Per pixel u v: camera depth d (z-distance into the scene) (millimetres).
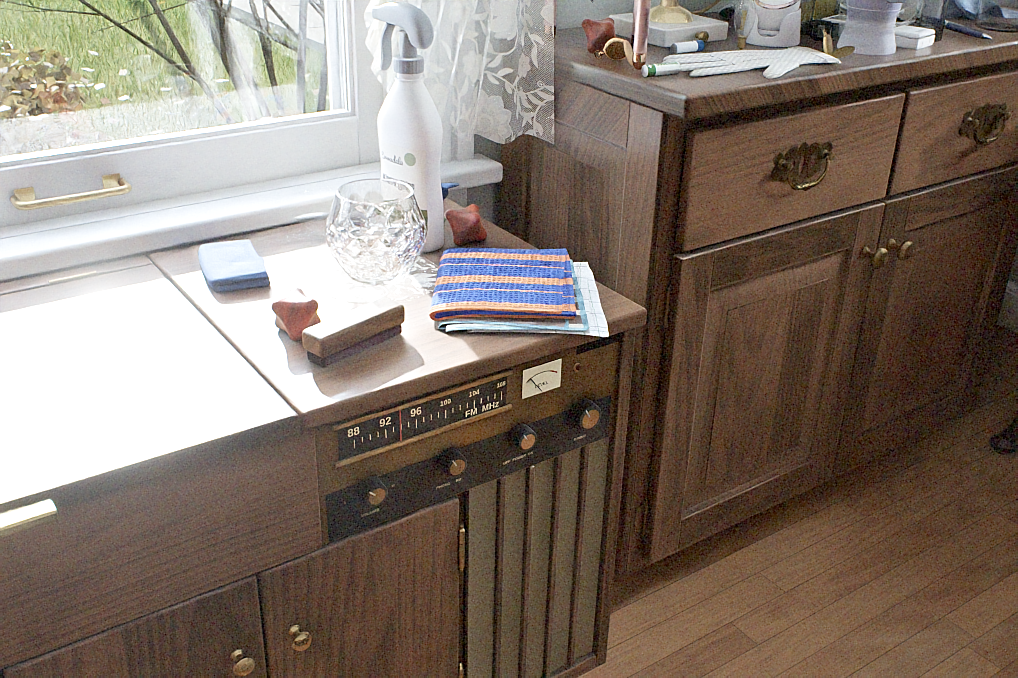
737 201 1342
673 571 1680
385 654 1123
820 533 1778
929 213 1613
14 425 897
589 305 1135
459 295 1114
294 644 1011
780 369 1549
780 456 1647
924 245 1648
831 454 1726
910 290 1672
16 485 821
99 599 890
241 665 980
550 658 1302
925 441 2047
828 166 1397
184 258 1226
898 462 1978
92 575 877
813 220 1461
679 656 1513
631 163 1303
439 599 1138
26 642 866
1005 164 1688
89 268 1193
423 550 1094
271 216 1316
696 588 1645
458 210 1281
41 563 846
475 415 1066
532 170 1497
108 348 1025
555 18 1415
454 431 1059
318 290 1157
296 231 1310
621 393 1179
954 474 1948
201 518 918
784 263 1450
